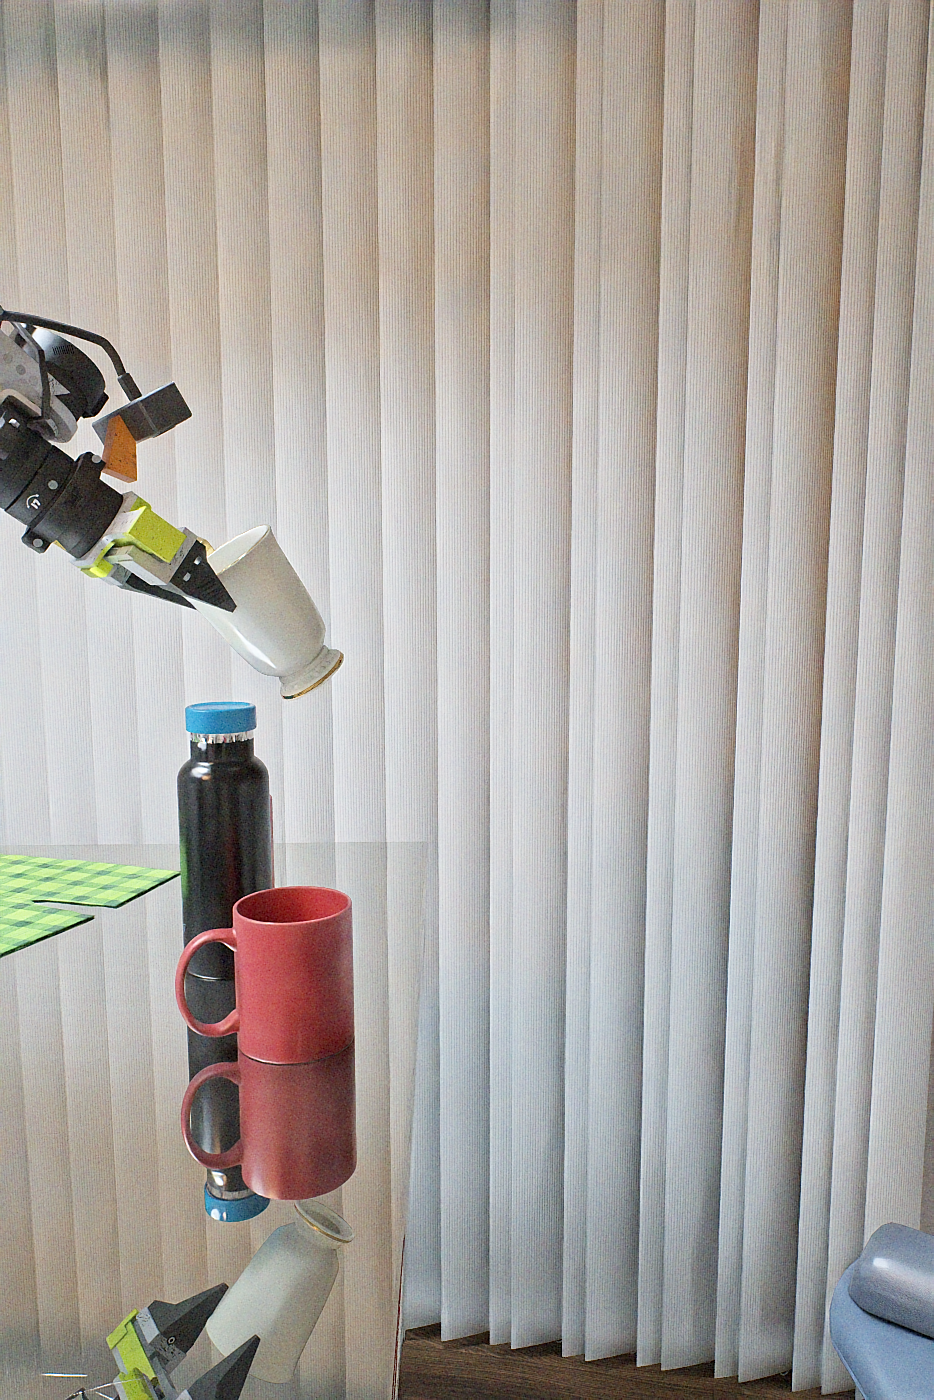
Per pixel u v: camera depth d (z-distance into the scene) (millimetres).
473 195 1506
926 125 1363
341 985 701
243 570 762
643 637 1550
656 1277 1664
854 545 1459
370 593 1618
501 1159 1684
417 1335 1790
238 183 1560
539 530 1542
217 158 1554
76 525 711
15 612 1731
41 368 683
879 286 1400
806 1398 1654
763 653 1502
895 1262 1157
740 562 1520
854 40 1366
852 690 1488
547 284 1497
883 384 1417
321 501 1617
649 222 1469
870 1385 1091
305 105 1535
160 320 1625
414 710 1621
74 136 1596
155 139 1590
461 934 1650
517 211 1479
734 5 1403
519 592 1551
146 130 1584
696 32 1402
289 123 1533
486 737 1622
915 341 1400
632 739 1566
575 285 1476
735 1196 1616
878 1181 1566
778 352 1435
